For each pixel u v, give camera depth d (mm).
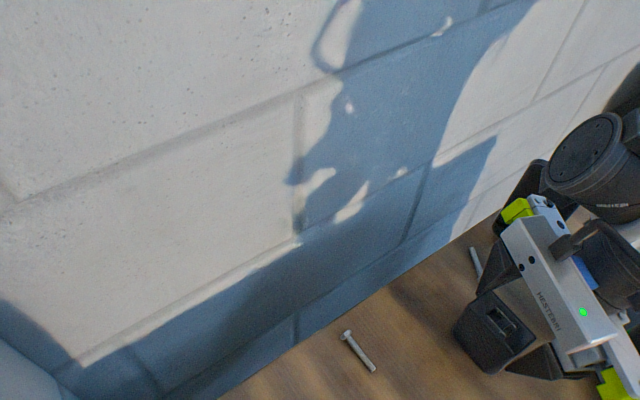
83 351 415
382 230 658
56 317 362
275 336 688
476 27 441
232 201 397
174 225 372
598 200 280
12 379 308
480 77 517
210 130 329
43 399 347
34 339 364
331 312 772
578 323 287
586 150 284
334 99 385
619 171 267
